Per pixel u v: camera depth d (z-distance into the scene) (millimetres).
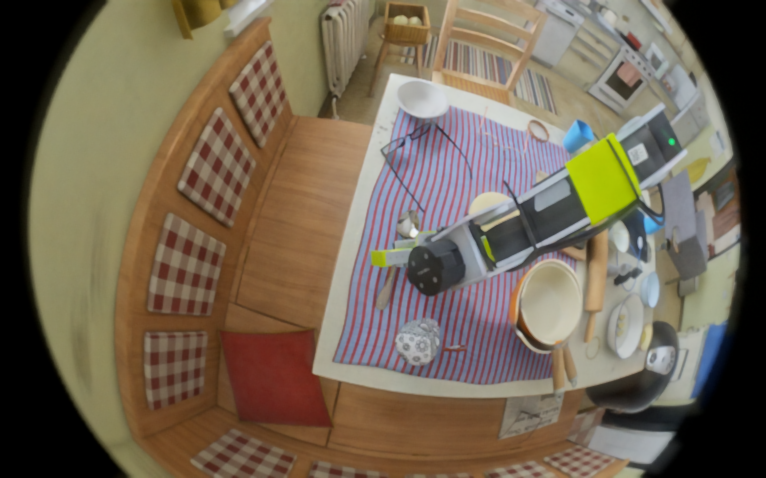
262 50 570
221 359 712
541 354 474
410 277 342
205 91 428
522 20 1466
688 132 1078
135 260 323
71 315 131
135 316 324
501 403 725
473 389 452
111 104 199
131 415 205
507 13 1461
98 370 170
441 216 550
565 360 412
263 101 691
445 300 502
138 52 205
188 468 227
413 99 622
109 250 277
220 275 710
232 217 700
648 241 584
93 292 218
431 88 600
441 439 681
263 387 618
